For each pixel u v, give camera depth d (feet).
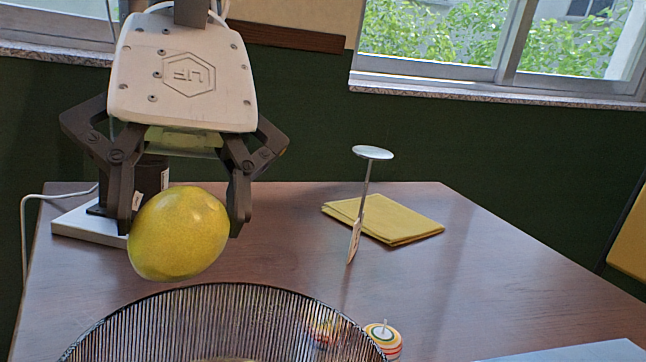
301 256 2.336
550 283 2.487
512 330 2.041
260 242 2.406
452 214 3.173
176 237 1.007
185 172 3.840
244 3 3.544
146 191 2.255
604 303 2.388
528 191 5.448
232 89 1.199
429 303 2.126
